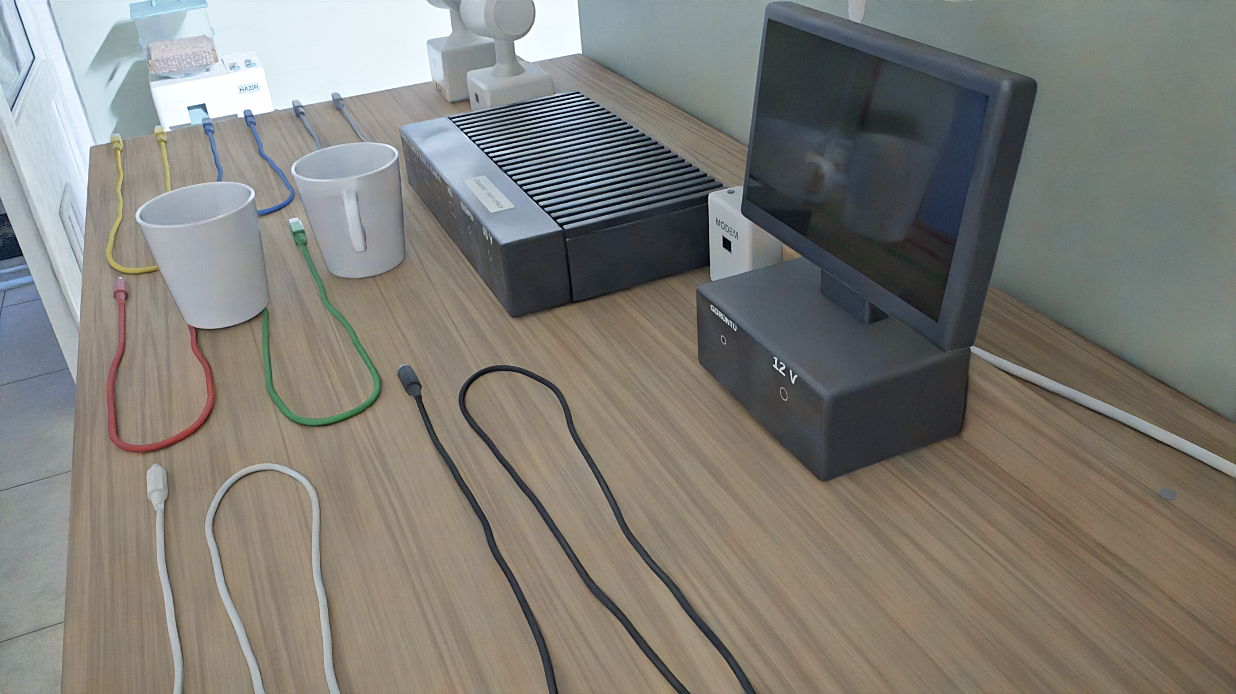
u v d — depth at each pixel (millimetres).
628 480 589
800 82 592
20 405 2364
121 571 553
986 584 498
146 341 780
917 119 505
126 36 2741
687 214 779
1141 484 486
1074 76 644
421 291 818
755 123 643
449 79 1240
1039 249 713
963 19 722
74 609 530
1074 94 648
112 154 1185
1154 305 634
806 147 596
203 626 513
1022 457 553
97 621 521
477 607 510
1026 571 503
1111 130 629
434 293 814
